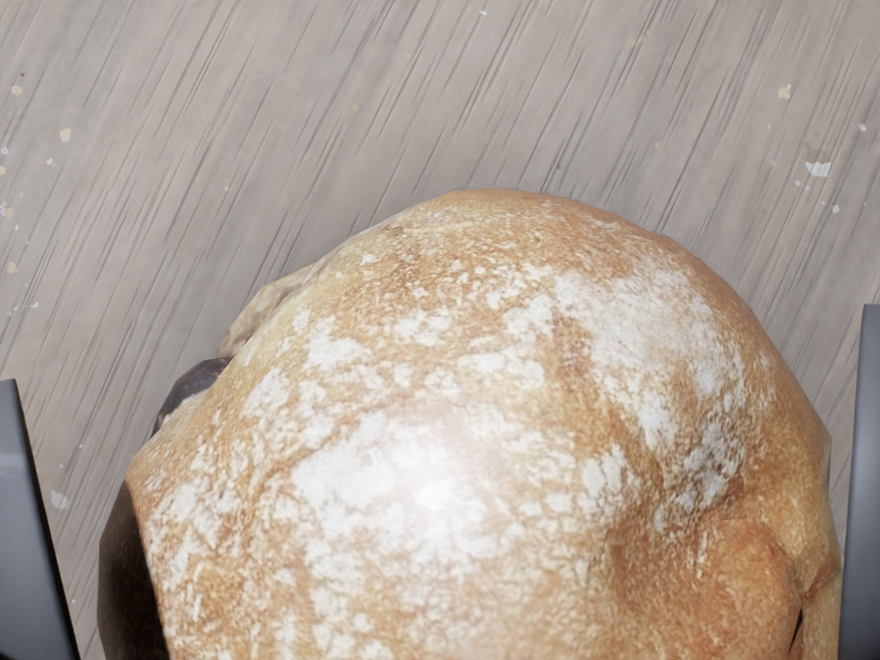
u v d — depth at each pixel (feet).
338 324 0.400
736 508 0.407
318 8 0.530
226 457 0.395
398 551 0.354
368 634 0.354
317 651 0.361
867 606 0.319
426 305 0.391
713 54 0.543
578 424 0.364
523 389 0.366
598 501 0.357
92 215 0.531
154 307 0.537
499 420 0.363
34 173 0.528
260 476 0.381
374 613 0.354
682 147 0.546
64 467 0.540
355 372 0.382
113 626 0.423
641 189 0.547
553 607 0.348
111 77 0.526
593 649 0.353
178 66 0.528
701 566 0.390
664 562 0.378
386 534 0.356
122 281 0.535
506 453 0.359
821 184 0.552
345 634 0.357
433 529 0.352
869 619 0.322
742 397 0.404
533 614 0.347
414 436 0.365
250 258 0.538
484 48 0.537
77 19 0.523
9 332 0.533
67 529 0.543
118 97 0.528
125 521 0.428
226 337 0.515
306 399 0.385
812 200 0.552
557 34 0.538
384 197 0.540
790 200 0.552
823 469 0.445
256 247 0.538
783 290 0.555
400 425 0.367
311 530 0.364
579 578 0.354
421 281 0.401
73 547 0.544
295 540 0.365
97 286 0.534
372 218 0.540
